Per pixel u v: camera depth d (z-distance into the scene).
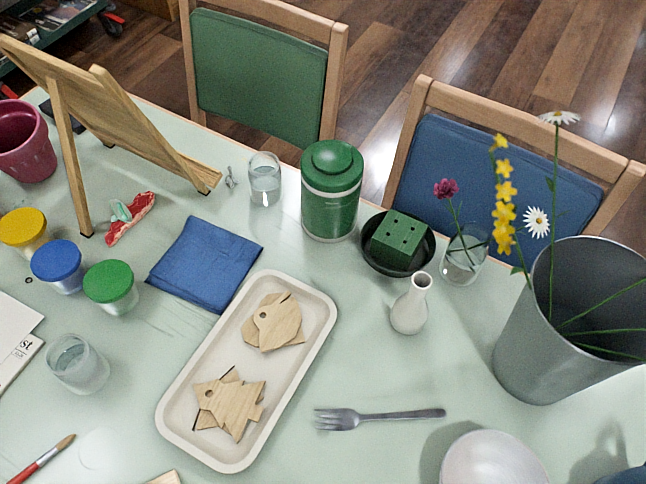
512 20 2.700
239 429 0.770
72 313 0.889
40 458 0.745
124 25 2.598
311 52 1.143
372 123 2.234
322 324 0.877
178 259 0.943
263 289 0.917
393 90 2.361
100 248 0.966
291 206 1.033
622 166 0.879
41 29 2.292
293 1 2.754
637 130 2.246
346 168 0.846
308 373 0.838
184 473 0.749
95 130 1.032
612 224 1.950
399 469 0.758
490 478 0.746
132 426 0.784
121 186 1.052
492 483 0.743
